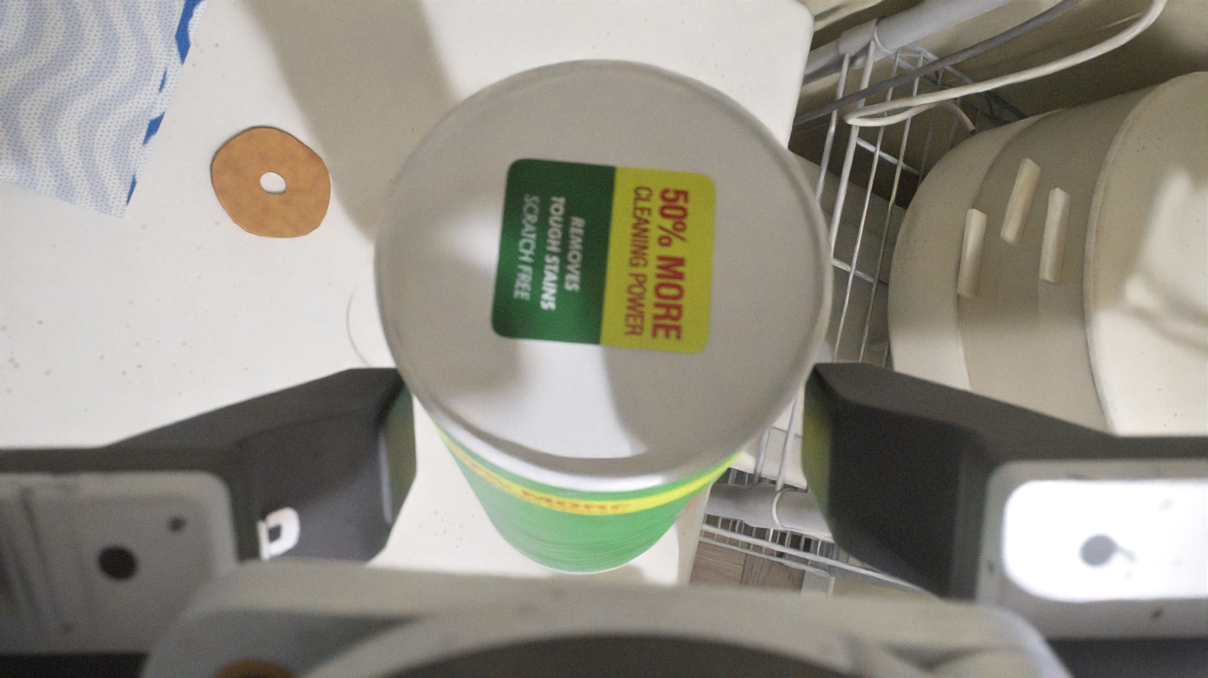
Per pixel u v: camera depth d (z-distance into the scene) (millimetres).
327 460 123
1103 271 600
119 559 74
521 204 147
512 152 150
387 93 495
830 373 142
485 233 146
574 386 140
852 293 941
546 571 528
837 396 132
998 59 819
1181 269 610
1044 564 75
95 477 76
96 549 74
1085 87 828
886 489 126
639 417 139
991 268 665
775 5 628
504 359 141
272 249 463
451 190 147
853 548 132
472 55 520
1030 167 654
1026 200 650
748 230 148
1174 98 644
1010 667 55
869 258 954
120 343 429
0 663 75
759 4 621
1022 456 79
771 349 143
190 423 120
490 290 143
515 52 533
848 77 905
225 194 450
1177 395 606
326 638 56
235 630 56
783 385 142
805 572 1816
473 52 520
